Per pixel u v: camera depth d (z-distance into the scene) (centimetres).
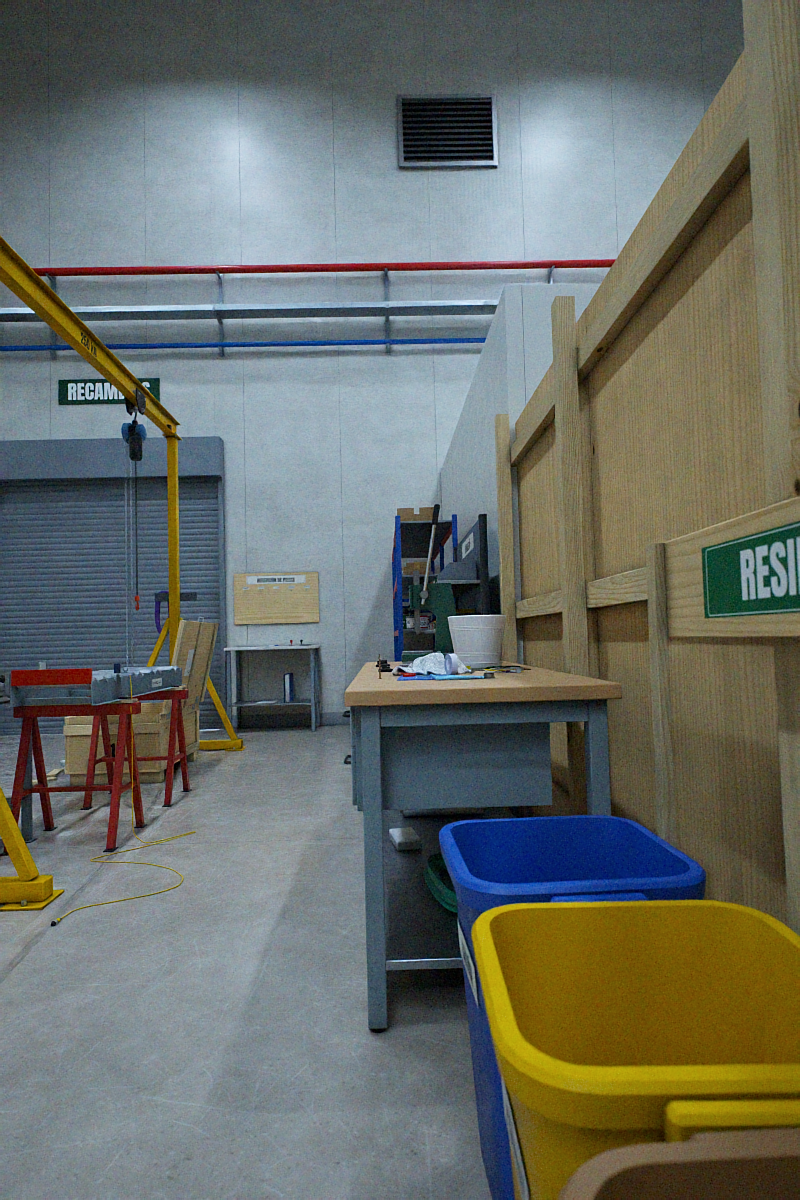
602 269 809.3
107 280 797.8
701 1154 49.8
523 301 375.3
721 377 147.2
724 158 135.0
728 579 113.4
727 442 145.4
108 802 426.8
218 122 808.7
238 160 807.1
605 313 207.2
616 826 138.9
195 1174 126.5
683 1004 93.2
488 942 84.9
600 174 814.4
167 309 766.0
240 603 782.0
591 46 821.3
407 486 793.6
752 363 134.9
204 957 213.3
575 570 233.9
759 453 133.2
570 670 232.4
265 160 807.7
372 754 172.6
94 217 800.9
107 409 791.1
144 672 402.8
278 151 808.5
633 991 93.5
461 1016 176.4
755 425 134.4
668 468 175.4
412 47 817.1
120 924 240.2
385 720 173.5
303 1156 130.1
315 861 302.6
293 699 776.2
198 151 806.7
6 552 778.0
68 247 798.7
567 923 94.8
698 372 157.7
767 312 109.6
